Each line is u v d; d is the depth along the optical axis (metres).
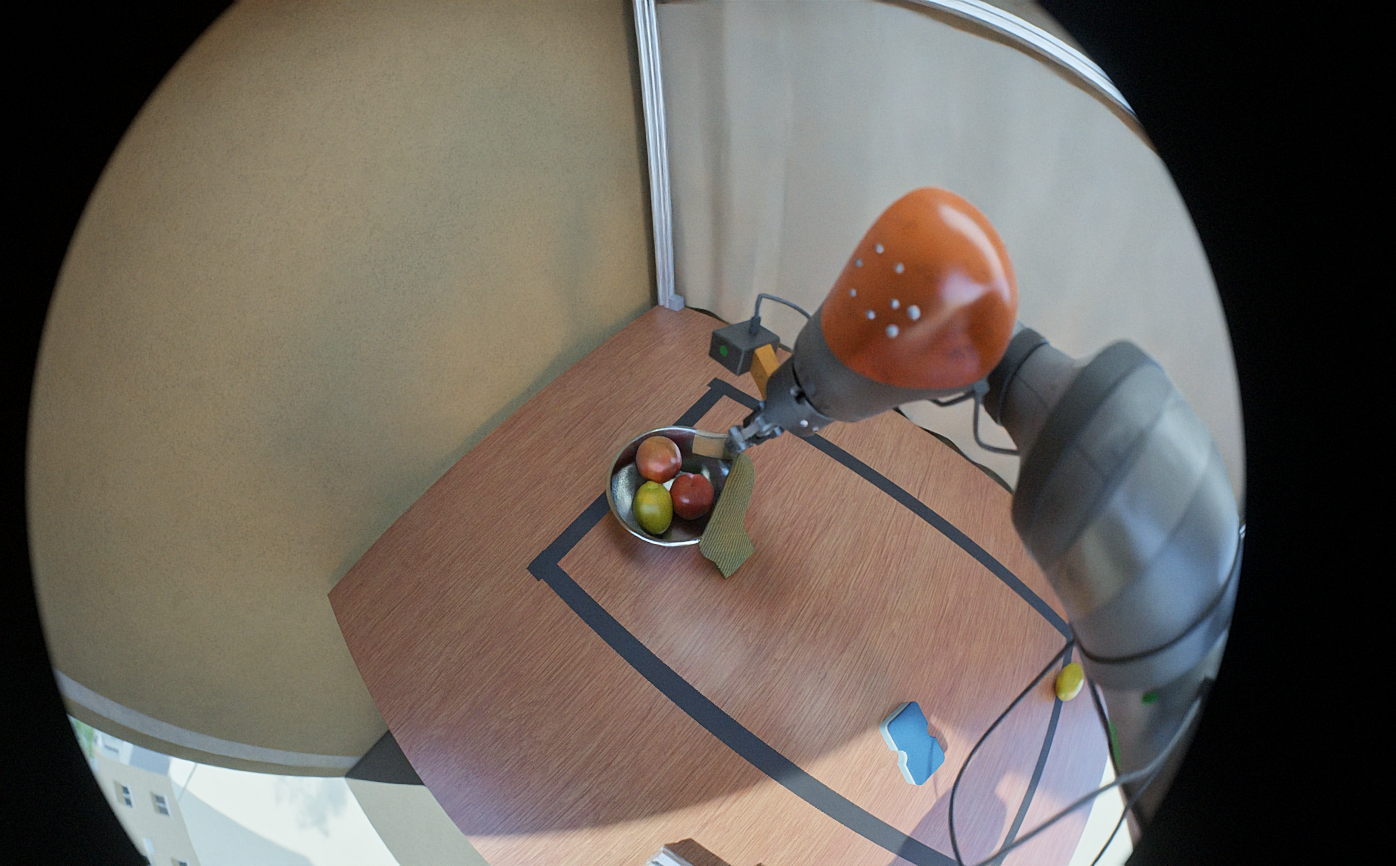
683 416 0.851
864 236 0.187
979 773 0.340
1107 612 0.059
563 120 0.582
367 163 0.370
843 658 0.529
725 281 0.949
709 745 0.485
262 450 0.466
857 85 0.351
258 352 0.389
